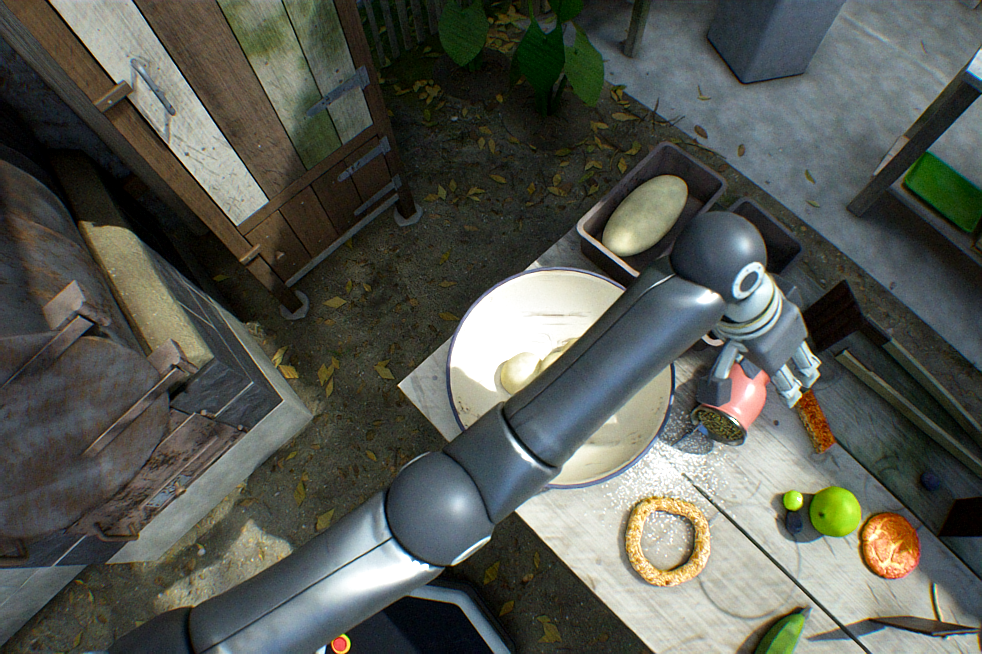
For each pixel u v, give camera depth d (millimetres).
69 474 834
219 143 1048
